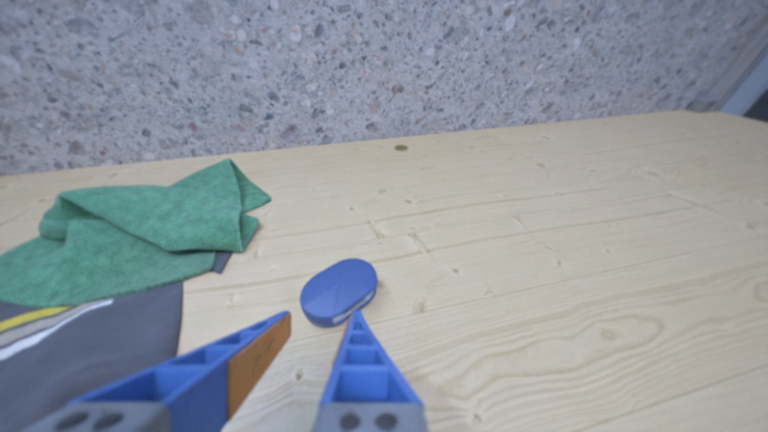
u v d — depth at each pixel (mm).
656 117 562
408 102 444
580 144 454
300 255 253
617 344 185
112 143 382
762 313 203
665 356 179
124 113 362
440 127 488
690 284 225
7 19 284
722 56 532
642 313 204
